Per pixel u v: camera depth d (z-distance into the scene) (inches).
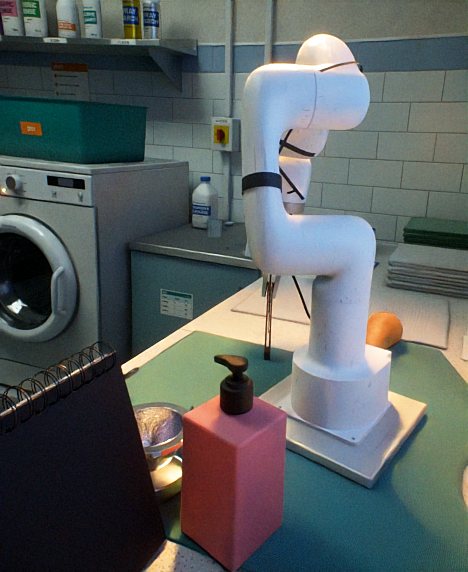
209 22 81.38
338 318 26.61
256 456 19.51
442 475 25.46
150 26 77.77
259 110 25.28
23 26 88.84
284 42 77.10
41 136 70.08
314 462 25.76
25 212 69.88
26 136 71.22
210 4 80.76
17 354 75.81
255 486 19.80
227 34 79.49
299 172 35.39
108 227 68.28
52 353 73.13
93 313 68.80
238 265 63.71
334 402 26.74
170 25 84.14
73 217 66.88
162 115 88.03
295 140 32.42
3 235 70.64
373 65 72.87
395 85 72.21
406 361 37.11
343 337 26.82
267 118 25.22
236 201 85.62
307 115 26.46
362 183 76.57
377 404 28.27
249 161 25.52
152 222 77.04
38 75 96.61
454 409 31.28
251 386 20.10
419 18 69.63
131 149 75.94
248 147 25.63
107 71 90.62
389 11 70.88
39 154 71.09
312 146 32.91
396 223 75.80
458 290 51.85
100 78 91.48
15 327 72.69
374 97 73.59
